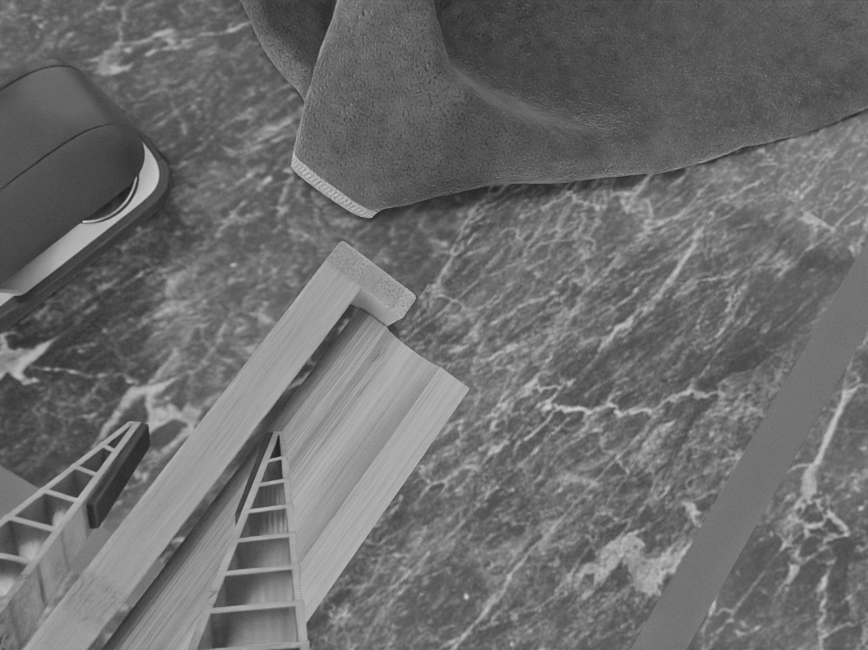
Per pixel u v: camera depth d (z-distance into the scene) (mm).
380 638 248
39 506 159
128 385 248
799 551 260
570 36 265
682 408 261
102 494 163
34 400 246
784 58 270
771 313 266
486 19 265
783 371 265
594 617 253
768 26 270
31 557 154
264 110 259
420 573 250
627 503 257
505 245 261
